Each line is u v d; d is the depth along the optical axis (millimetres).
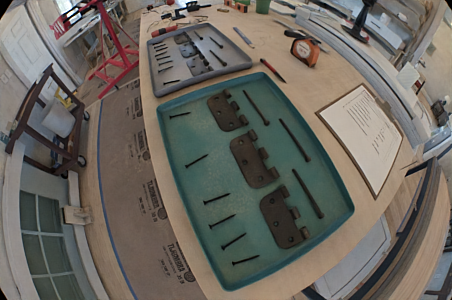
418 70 1716
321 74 337
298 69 338
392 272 149
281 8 615
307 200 212
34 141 610
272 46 383
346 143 250
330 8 1503
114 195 959
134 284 697
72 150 912
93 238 803
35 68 663
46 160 759
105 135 1172
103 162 1065
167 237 863
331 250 180
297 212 196
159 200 959
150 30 482
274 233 193
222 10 528
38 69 726
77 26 1178
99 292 534
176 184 206
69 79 1338
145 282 716
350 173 230
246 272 173
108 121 1236
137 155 1089
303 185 215
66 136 968
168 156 223
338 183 214
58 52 874
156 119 276
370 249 574
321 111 280
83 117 1143
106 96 1391
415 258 116
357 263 553
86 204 911
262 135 255
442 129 734
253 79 307
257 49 372
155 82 314
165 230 881
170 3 665
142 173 1032
